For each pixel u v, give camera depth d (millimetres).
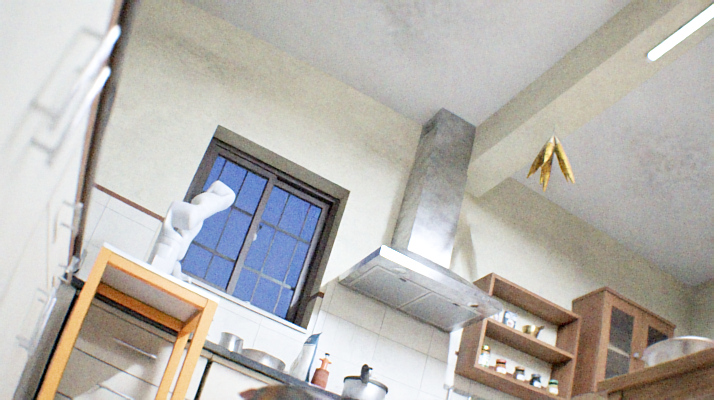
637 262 4509
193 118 3327
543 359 3726
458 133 3800
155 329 2281
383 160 3782
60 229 1386
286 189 3621
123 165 3052
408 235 3396
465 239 3835
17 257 985
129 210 2976
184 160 3216
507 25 3174
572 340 3704
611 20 2912
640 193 3972
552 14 3029
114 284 2147
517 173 4158
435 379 3378
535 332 3601
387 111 3938
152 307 2224
